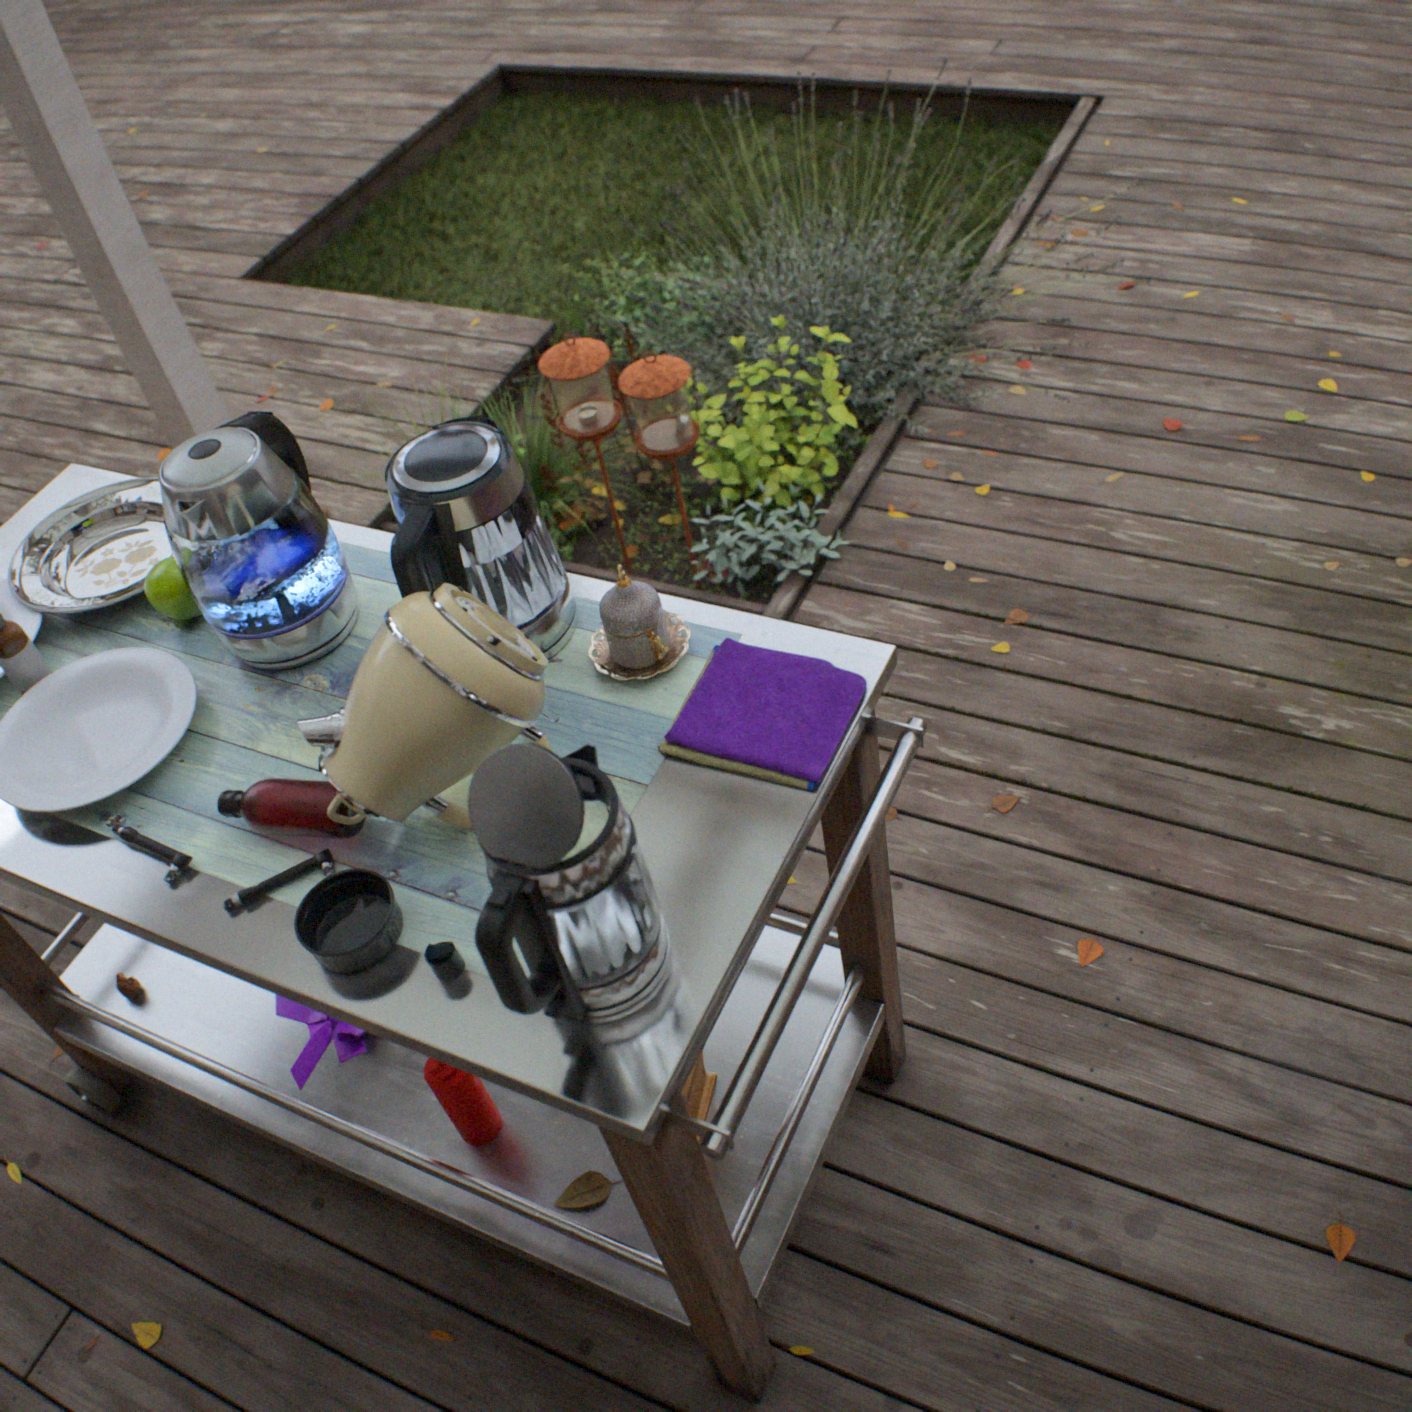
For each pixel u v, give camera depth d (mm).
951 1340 1687
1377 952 1957
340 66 5005
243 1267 1886
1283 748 2231
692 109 4511
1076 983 1997
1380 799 2135
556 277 3883
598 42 4764
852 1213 1816
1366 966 1945
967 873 2156
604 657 1398
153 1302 1866
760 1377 1637
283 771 1368
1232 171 3527
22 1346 1841
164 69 5348
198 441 1350
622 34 4785
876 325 3063
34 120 2177
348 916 1219
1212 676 2360
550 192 4313
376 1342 1789
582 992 1092
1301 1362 1599
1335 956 1964
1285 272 3169
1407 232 3225
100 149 2288
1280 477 2682
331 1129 1678
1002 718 2364
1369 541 2526
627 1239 1602
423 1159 1624
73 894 1298
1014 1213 1783
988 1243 1762
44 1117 2098
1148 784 2223
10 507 3295
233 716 1434
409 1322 1802
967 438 2913
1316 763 2201
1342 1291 1647
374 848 1280
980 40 4314
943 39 4358
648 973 1114
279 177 4384
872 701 1331
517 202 4300
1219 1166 1783
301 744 1390
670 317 3408
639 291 3453
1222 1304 1663
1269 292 3124
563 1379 1723
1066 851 2157
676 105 4566
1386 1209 1706
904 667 2482
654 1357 1726
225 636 1436
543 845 978
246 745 1401
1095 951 2027
